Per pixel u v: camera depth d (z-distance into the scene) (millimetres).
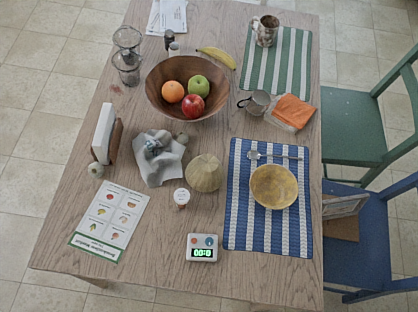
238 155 1113
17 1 2377
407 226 1865
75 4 2420
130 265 922
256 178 1042
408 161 2067
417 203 1938
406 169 2039
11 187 1752
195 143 1121
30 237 1645
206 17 1408
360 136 1562
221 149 1120
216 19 1408
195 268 935
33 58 2157
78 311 1516
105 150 989
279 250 979
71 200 990
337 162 1544
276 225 1013
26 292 1531
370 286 1247
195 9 1424
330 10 2663
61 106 2011
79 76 2126
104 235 950
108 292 1564
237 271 942
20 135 1896
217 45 1340
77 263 911
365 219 1370
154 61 1269
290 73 1305
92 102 1157
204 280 922
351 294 1466
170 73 1196
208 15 1415
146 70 1245
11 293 1524
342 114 1612
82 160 1053
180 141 1088
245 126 1172
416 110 1374
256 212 1026
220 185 1033
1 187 1747
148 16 1378
